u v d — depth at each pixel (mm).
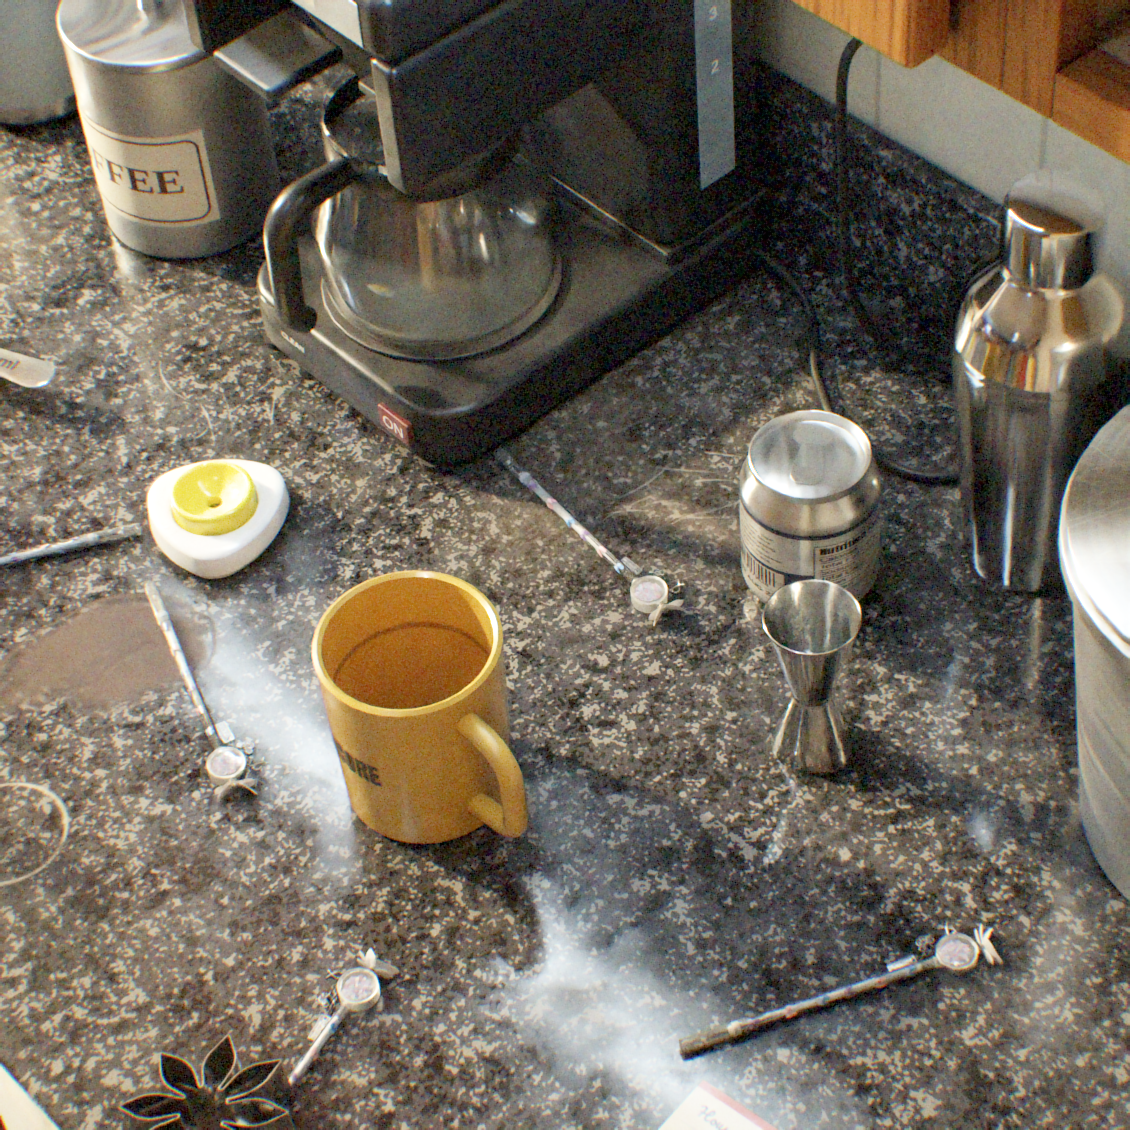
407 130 1229
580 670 1310
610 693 1299
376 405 1405
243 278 1514
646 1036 1171
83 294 1513
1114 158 1278
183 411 1446
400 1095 1159
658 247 1434
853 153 1413
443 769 1205
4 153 1601
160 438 1434
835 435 1284
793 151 1453
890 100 1385
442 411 1375
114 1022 1193
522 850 1241
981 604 1321
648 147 1385
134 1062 1179
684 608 1332
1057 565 1308
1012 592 1325
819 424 1290
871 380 1429
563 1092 1155
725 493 1381
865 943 1196
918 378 1427
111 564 1376
